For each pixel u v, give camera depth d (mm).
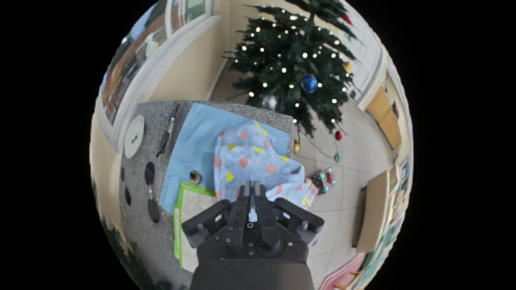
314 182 982
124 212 148
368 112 1556
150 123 252
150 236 167
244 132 237
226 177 212
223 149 212
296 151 634
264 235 75
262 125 270
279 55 618
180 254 166
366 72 807
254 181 167
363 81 1023
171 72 464
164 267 143
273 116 281
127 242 103
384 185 508
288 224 117
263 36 401
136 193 192
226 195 210
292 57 390
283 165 221
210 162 238
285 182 192
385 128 1301
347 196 994
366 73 824
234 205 129
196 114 267
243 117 272
